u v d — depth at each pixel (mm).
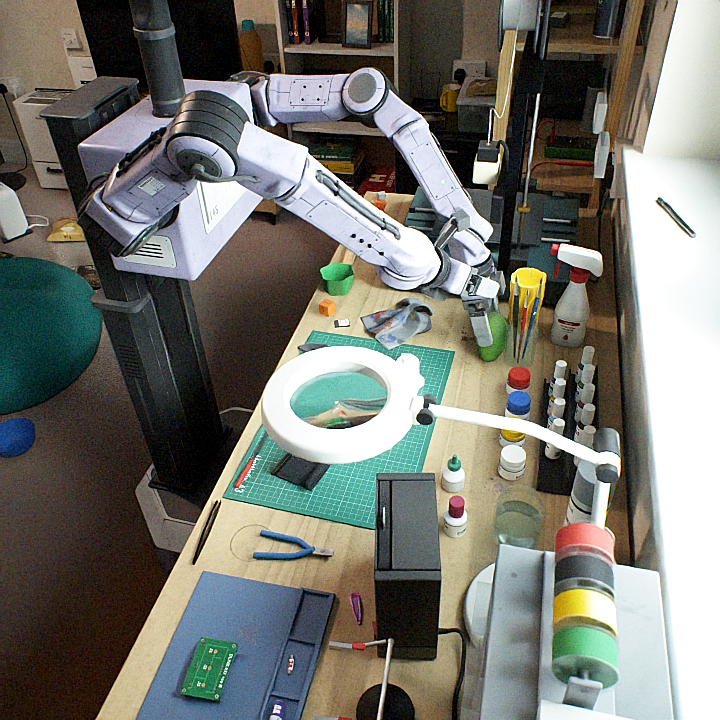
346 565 1014
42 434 2314
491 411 1246
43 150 3561
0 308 2189
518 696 566
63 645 1740
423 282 1077
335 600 971
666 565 701
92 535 1993
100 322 2528
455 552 1024
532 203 1604
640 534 1000
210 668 887
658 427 846
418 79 3182
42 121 3451
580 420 1116
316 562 1019
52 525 2025
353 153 3275
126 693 883
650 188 1322
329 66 3212
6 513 2065
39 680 1674
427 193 1242
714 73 1311
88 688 1655
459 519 1023
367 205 977
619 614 619
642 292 1063
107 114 1236
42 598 1843
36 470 2192
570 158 1933
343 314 1488
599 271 1258
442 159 1245
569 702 544
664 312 1023
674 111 1370
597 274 1263
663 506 756
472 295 1257
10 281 2559
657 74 1380
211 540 1056
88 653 1722
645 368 932
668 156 1426
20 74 3664
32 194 3699
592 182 1823
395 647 881
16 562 1933
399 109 1277
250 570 1013
